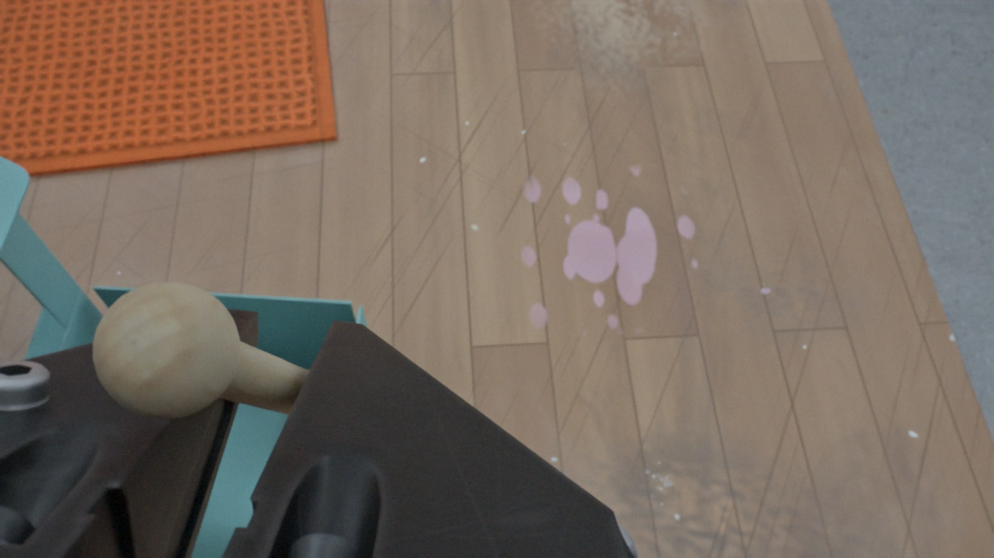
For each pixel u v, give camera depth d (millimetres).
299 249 415
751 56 491
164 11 489
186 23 485
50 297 301
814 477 366
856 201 441
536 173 443
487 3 506
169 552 89
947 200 1592
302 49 478
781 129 464
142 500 75
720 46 494
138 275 405
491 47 488
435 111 462
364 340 112
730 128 463
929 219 1569
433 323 397
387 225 424
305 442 81
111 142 440
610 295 408
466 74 477
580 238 423
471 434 88
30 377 80
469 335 395
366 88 469
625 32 497
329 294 403
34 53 470
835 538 353
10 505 69
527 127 459
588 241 422
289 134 447
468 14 500
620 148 453
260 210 426
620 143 455
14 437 74
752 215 434
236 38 480
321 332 347
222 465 359
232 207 426
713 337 398
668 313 404
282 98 459
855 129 466
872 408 383
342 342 110
